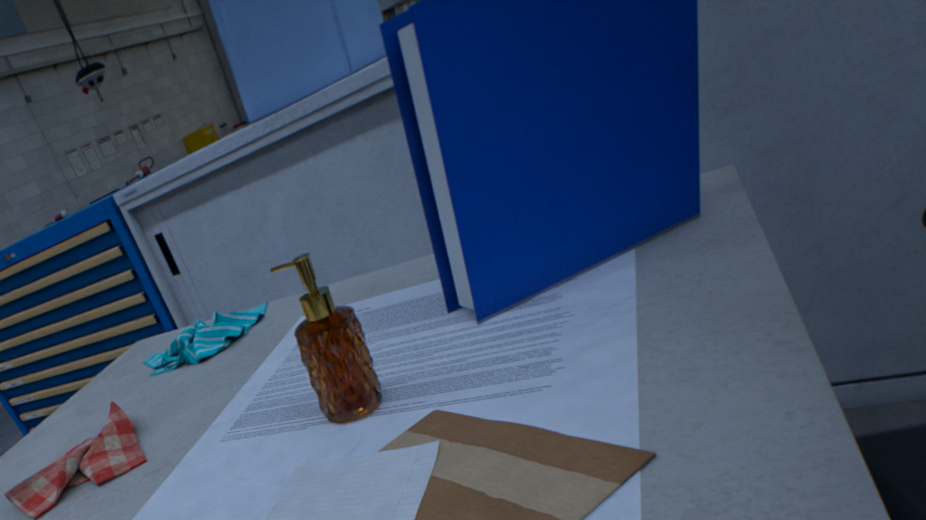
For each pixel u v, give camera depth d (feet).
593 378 1.760
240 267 5.775
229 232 5.595
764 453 1.283
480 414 1.853
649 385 1.629
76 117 35.238
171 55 42.729
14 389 8.314
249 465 2.211
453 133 2.033
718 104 3.691
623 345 1.835
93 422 3.419
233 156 5.052
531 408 1.767
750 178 3.844
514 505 1.450
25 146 32.222
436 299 2.773
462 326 2.421
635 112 2.111
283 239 5.427
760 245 1.977
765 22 3.405
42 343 7.514
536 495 1.446
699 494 1.267
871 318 4.039
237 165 5.178
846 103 3.474
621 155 2.171
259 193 5.254
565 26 1.948
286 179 5.086
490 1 1.877
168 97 42.227
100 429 3.266
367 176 4.817
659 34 2.011
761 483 1.225
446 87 1.965
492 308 2.349
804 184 3.760
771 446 1.291
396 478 1.739
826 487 1.156
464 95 1.986
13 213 31.406
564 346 1.972
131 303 6.469
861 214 3.740
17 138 31.833
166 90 42.086
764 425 1.346
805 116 3.573
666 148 2.189
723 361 1.582
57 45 34.343
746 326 1.662
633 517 1.289
